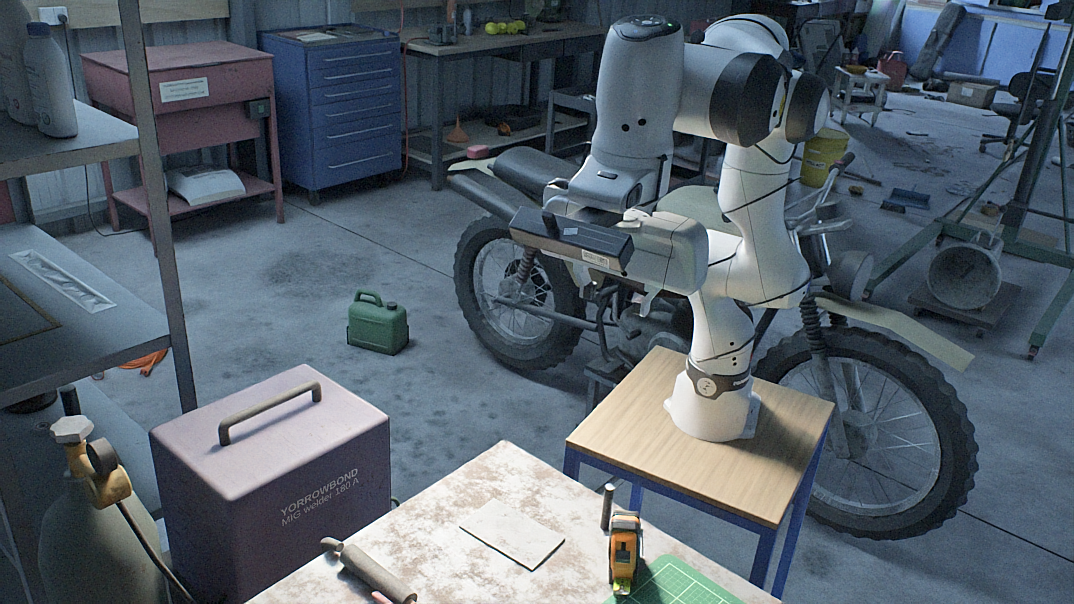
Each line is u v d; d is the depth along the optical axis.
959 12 9.480
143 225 4.479
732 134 0.865
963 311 3.905
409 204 5.023
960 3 9.657
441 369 3.353
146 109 1.483
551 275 3.012
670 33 0.802
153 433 1.490
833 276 2.286
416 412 3.072
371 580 1.191
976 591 2.430
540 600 1.208
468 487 1.425
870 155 6.708
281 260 4.189
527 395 3.222
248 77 4.157
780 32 1.123
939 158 6.766
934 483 2.321
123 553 1.291
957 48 9.772
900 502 2.426
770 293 1.400
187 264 4.078
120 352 1.609
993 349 3.812
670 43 0.801
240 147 4.871
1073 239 5.225
